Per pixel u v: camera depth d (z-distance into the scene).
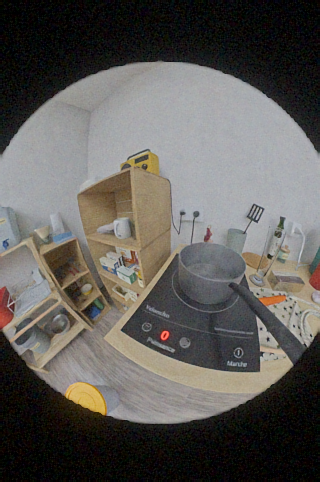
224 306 0.181
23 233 0.382
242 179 0.369
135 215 0.327
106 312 0.894
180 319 0.172
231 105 0.168
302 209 0.217
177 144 0.432
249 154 0.288
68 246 0.804
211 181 0.454
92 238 0.539
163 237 0.565
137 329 0.153
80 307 0.636
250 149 0.271
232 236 0.415
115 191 0.717
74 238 0.584
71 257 0.809
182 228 0.644
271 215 0.351
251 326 0.116
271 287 0.225
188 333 0.141
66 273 0.636
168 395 0.211
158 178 0.410
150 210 0.396
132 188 0.292
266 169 0.274
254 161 0.292
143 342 0.129
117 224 0.426
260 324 0.139
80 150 0.648
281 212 0.310
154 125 0.412
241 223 0.461
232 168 0.370
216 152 0.369
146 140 0.485
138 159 0.409
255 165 0.299
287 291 0.176
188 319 0.169
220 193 0.459
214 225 0.543
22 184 0.281
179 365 0.111
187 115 0.310
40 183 0.431
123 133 0.509
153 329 0.154
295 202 0.236
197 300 0.203
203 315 0.172
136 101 0.327
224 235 0.535
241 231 0.441
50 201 0.571
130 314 0.234
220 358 0.084
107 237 0.517
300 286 0.139
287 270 0.267
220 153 0.362
